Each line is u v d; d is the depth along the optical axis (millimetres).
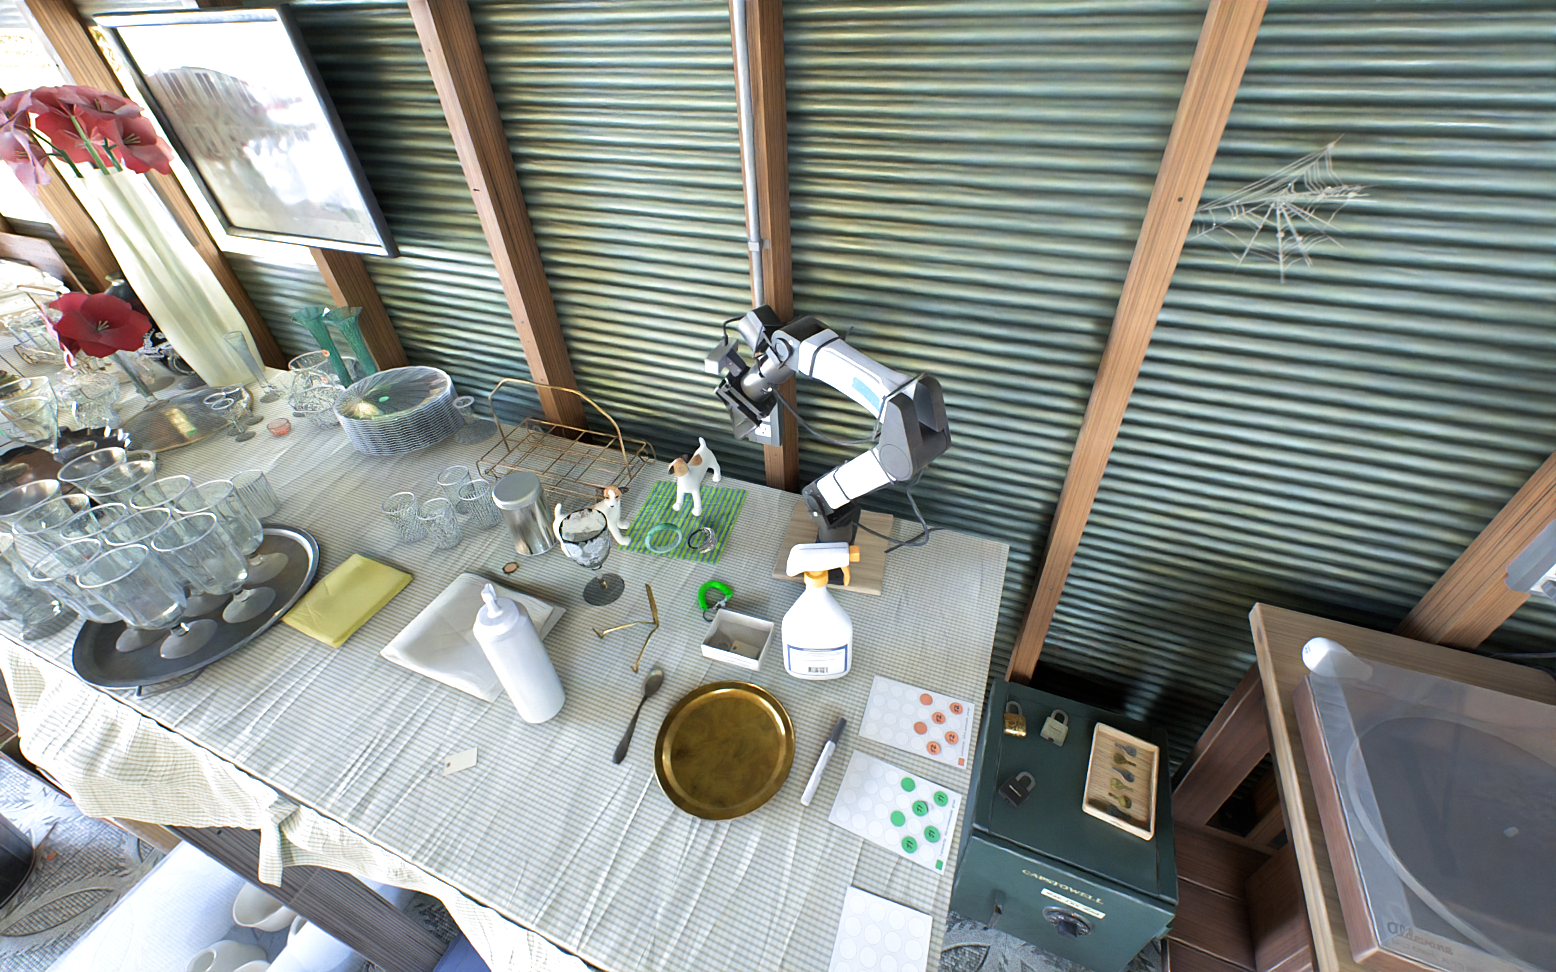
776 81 983
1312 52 770
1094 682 1554
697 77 1064
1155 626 1381
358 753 925
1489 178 774
